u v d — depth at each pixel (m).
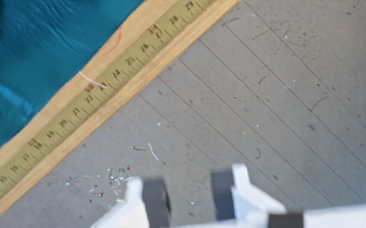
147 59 0.752
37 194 1.971
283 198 1.976
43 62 0.753
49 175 1.936
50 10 0.722
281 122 1.843
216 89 1.792
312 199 1.977
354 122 1.843
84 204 1.989
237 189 0.229
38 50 0.746
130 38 0.739
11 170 0.830
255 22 1.694
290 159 1.905
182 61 1.750
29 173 0.832
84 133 0.802
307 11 1.679
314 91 1.794
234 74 1.769
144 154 1.898
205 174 1.933
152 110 1.825
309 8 1.675
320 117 1.835
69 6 0.719
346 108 1.820
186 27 0.733
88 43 0.740
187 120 1.841
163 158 1.905
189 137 1.869
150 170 1.926
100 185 1.954
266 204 0.216
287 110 1.824
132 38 0.739
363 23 1.695
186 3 0.718
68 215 2.010
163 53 0.748
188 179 1.942
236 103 1.813
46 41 0.740
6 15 0.725
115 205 1.991
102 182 1.948
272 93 1.797
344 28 1.702
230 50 1.734
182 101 1.811
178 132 1.861
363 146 1.882
